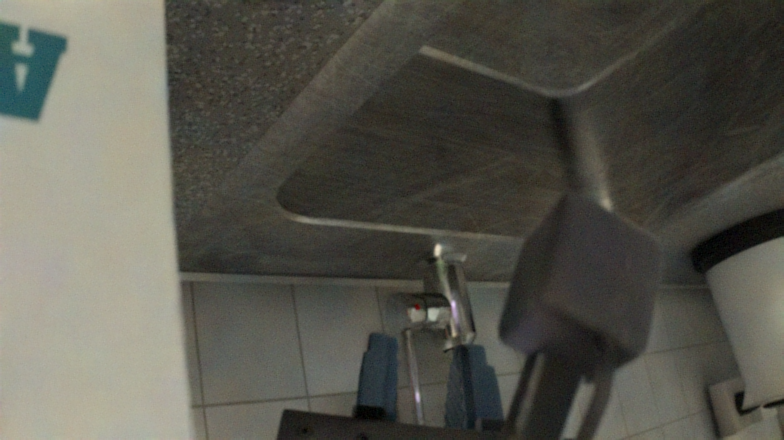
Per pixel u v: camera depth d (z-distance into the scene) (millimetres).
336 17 289
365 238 544
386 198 544
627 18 655
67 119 100
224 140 361
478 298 750
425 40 315
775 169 621
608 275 115
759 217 788
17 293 86
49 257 91
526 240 136
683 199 673
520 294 122
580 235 117
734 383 1031
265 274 579
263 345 553
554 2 607
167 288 102
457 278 611
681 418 955
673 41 680
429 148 598
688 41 667
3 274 85
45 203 93
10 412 79
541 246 122
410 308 565
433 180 588
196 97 319
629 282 116
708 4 648
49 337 87
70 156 98
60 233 93
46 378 84
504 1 592
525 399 126
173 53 284
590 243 117
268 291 576
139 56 114
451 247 613
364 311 637
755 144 612
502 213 640
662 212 693
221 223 454
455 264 616
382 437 188
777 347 769
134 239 101
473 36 632
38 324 86
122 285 97
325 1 277
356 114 550
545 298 112
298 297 594
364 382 218
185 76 301
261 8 272
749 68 616
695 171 663
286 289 589
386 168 554
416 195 568
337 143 527
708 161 651
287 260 551
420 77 620
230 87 318
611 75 742
